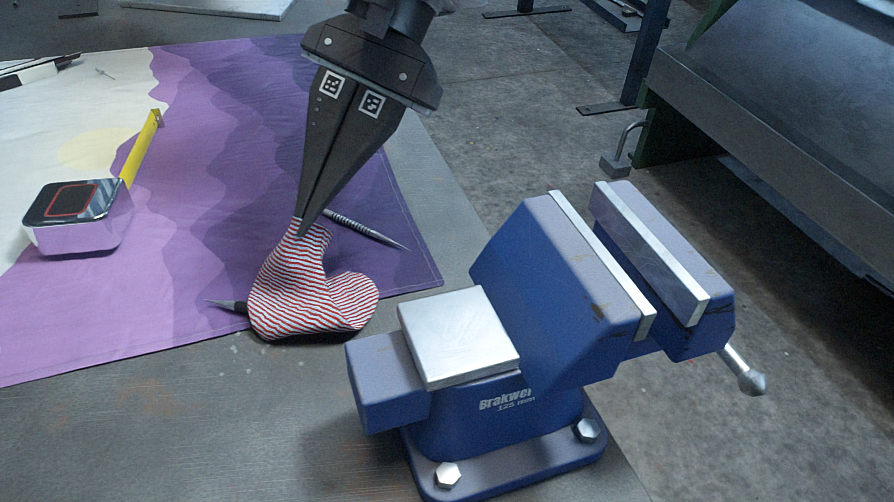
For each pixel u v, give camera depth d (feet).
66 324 1.666
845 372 5.273
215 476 1.368
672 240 1.285
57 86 2.648
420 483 1.327
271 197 2.130
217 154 2.316
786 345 5.472
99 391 1.518
